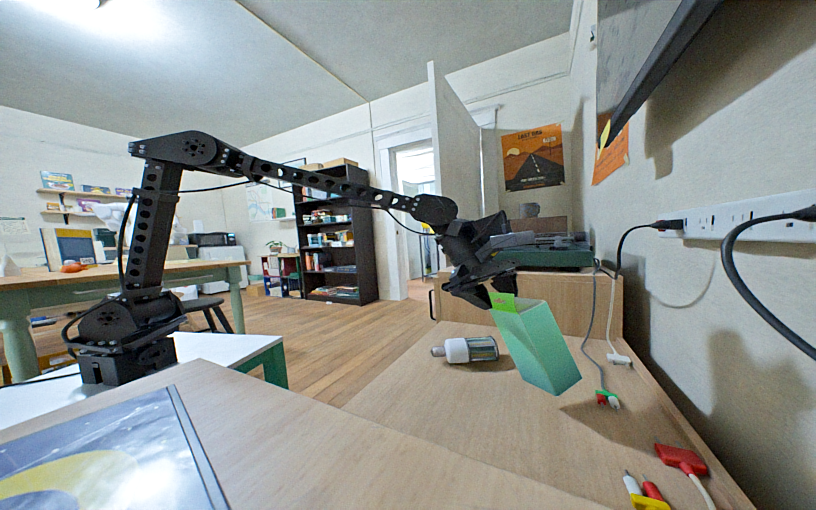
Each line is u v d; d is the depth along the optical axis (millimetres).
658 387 366
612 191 776
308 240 2745
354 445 118
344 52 1786
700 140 348
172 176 411
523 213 1138
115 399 163
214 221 3713
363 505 91
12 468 101
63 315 2479
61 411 153
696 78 353
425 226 3599
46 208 2452
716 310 324
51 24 1476
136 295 403
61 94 2132
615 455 270
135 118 2569
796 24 216
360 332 1696
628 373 423
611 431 302
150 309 424
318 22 1534
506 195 1981
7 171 2277
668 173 436
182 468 98
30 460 105
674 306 427
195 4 1390
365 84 2162
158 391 152
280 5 1415
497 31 1656
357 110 2517
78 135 2632
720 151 310
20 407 353
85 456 106
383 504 92
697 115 353
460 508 89
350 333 1685
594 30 955
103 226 2770
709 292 337
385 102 2365
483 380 419
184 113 2511
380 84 2170
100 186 2694
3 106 2266
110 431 120
